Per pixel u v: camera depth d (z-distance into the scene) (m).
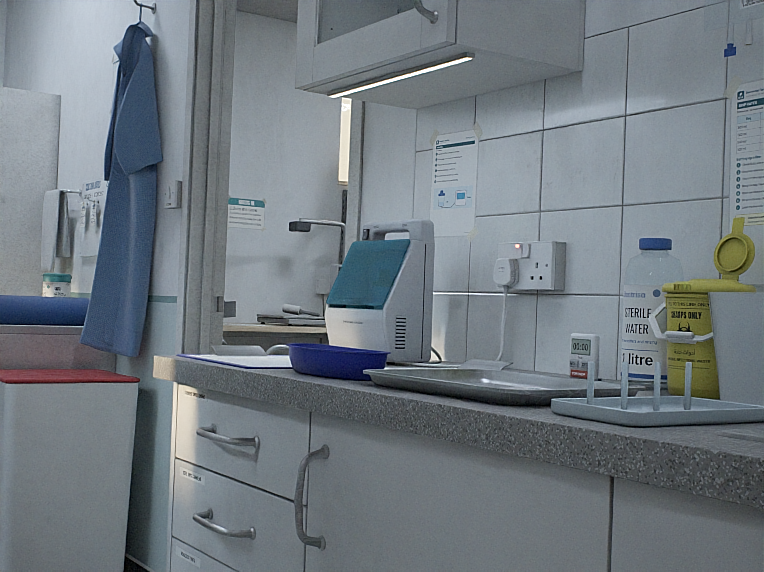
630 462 0.926
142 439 3.451
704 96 1.579
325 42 1.953
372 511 1.339
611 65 1.743
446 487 1.212
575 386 1.377
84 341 3.388
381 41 1.785
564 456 0.995
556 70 1.793
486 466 1.153
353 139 2.400
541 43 1.740
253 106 6.043
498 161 1.978
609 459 0.947
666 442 0.894
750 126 1.505
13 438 3.086
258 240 6.068
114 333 3.421
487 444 1.091
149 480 3.384
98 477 3.236
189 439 1.833
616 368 1.707
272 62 6.111
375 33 1.802
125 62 3.460
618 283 1.710
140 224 3.376
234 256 5.982
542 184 1.872
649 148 1.665
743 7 1.323
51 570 3.164
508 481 1.121
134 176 3.385
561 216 1.828
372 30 1.810
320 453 1.431
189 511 1.820
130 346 3.383
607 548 0.998
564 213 1.822
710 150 1.565
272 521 1.563
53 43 4.524
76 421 3.190
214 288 3.234
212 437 1.647
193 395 1.825
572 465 0.986
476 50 1.675
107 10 3.936
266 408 1.595
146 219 3.386
